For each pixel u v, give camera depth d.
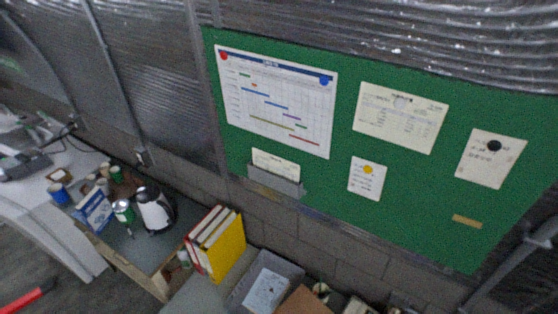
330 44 0.785
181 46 1.090
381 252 1.172
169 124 1.459
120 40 1.272
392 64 0.717
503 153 0.689
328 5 0.728
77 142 2.232
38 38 1.667
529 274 0.873
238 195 1.508
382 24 0.688
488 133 0.682
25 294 2.285
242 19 0.883
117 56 1.357
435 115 0.726
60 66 1.750
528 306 0.946
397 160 0.862
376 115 0.813
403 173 0.877
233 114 1.128
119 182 1.892
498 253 0.882
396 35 0.685
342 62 0.776
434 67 0.681
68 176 1.914
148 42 1.178
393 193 0.941
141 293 2.236
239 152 1.253
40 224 1.827
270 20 0.836
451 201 0.844
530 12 0.550
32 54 1.839
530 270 0.863
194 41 1.041
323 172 1.054
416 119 0.759
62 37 1.527
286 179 1.175
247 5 0.846
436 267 1.058
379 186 0.954
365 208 1.048
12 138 2.379
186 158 1.569
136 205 1.757
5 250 2.572
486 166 0.729
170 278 1.894
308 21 0.779
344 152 0.949
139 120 1.603
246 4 0.846
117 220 1.674
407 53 0.696
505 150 0.683
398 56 0.711
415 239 1.007
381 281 1.287
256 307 1.451
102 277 2.334
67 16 1.382
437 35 0.639
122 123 1.742
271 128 1.062
